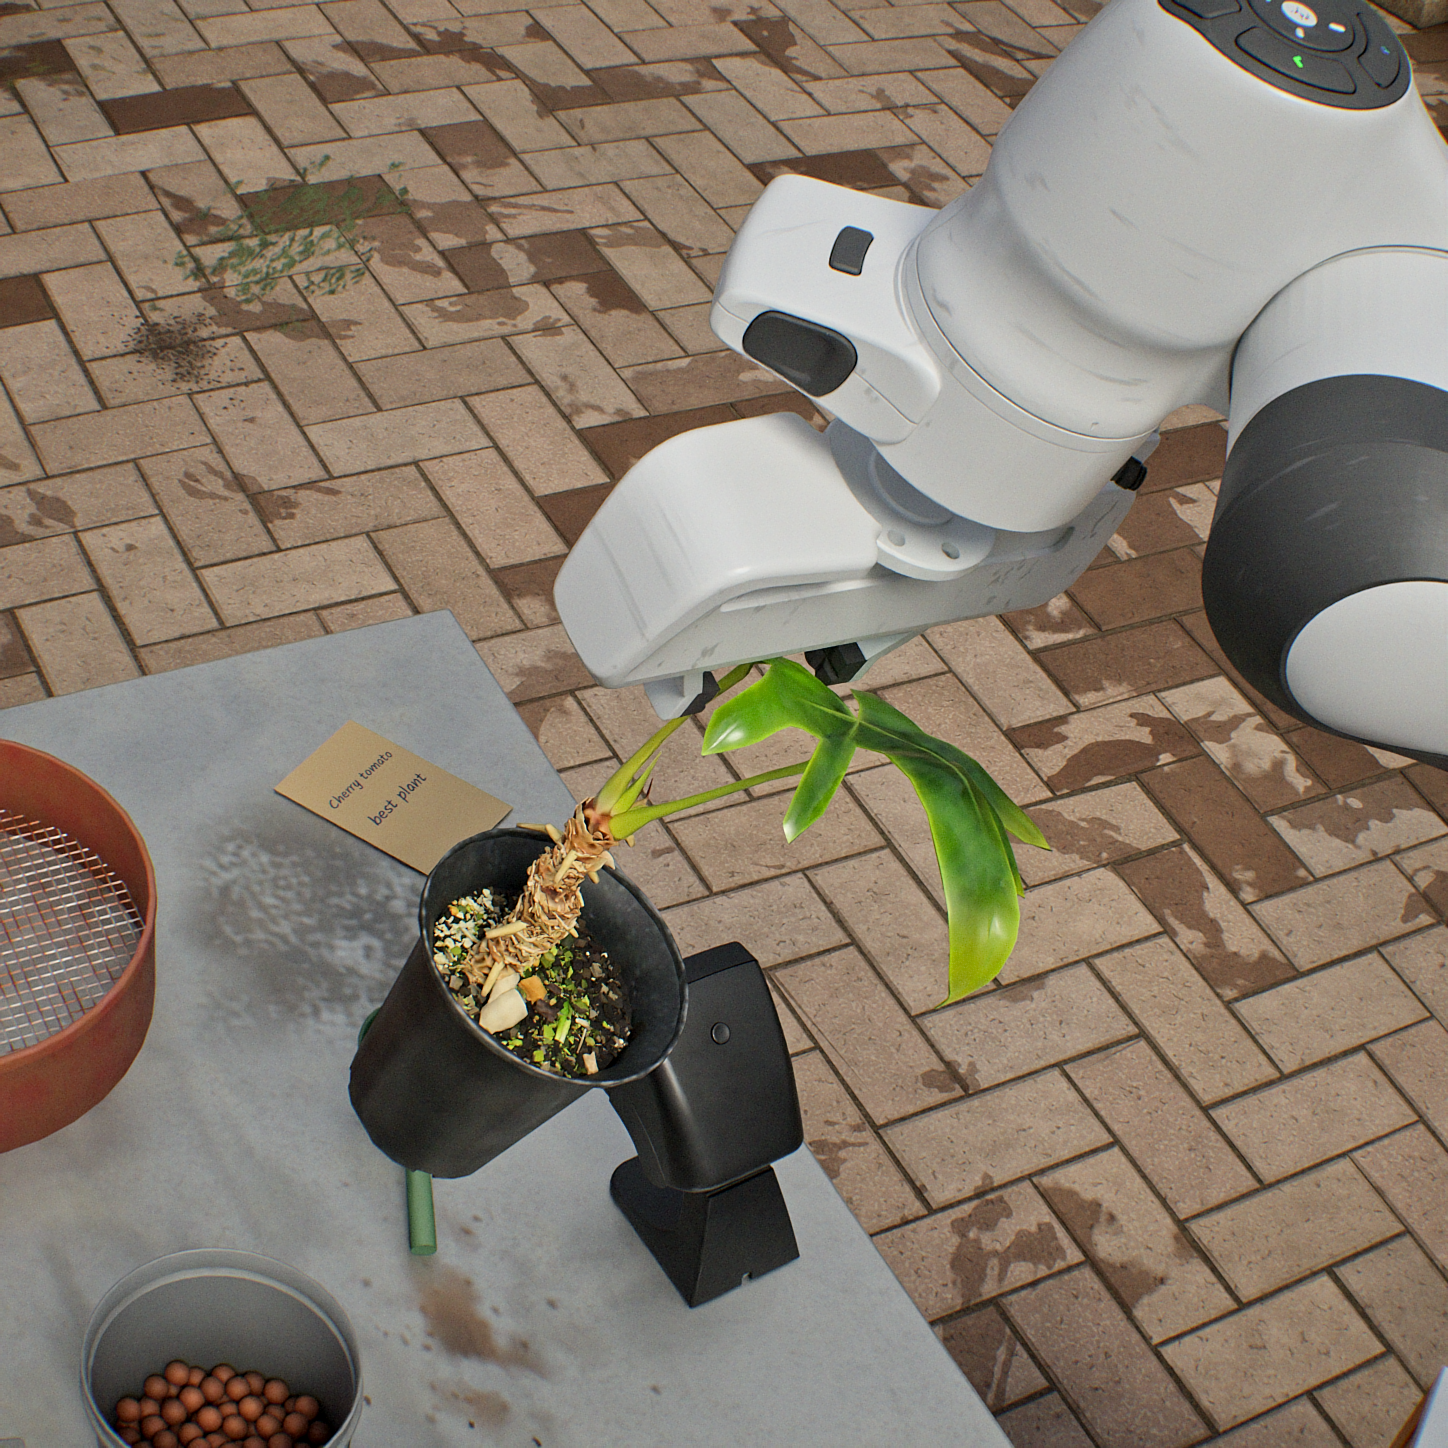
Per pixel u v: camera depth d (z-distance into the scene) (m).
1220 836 2.832
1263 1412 2.253
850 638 0.821
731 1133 1.179
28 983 1.269
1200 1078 2.552
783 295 0.710
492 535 3.013
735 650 0.786
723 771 2.776
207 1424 1.074
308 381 3.183
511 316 3.368
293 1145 1.249
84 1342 1.010
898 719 0.897
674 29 4.085
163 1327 1.078
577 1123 1.292
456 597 2.917
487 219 3.542
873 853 2.721
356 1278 1.196
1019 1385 2.236
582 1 4.122
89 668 2.727
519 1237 1.232
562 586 0.765
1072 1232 2.379
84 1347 1.009
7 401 3.056
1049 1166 2.439
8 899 1.310
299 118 3.679
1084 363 0.685
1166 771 2.899
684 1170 1.175
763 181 3.751
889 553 0.765
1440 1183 2.494
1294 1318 2.338
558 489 3.103
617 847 2.662
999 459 0.712
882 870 2.704
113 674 2.726
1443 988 2.707
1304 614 0.620
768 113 3.915
